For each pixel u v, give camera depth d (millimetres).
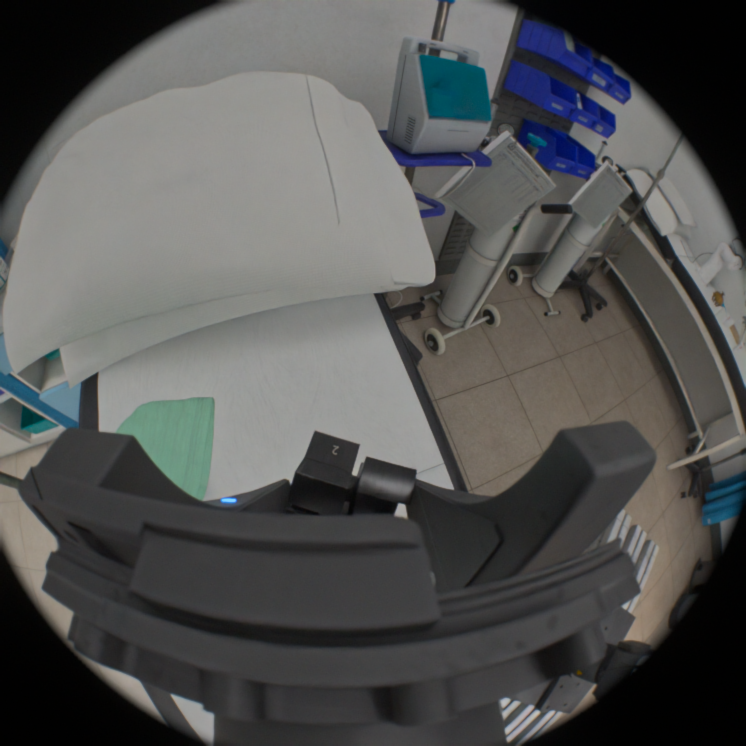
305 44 429
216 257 259
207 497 337
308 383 417
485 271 1034
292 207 262
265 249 277
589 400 1324
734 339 719
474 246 980
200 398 389
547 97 493
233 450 367
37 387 564
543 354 1414
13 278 188
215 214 240
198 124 233
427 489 108
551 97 489
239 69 442
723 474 923
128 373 388
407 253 360
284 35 386
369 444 388
